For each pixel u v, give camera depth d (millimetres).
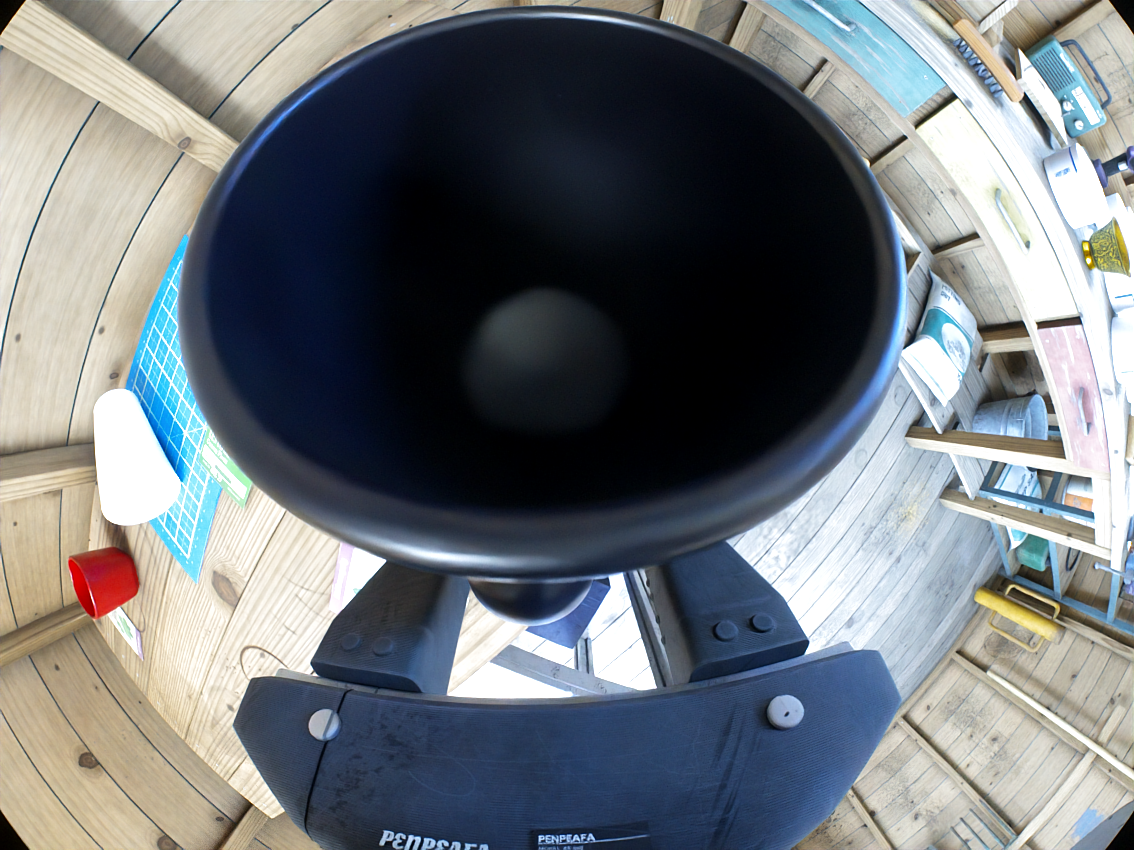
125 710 249
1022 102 180
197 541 255
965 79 193
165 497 246
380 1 224
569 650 1143
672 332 93
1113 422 231
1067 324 285
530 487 72
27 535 157
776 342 55
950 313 803
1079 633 493
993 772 482
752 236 63
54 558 215
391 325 82
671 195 76
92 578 186
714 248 75
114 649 278
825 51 359
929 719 997
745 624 61
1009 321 787
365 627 65
